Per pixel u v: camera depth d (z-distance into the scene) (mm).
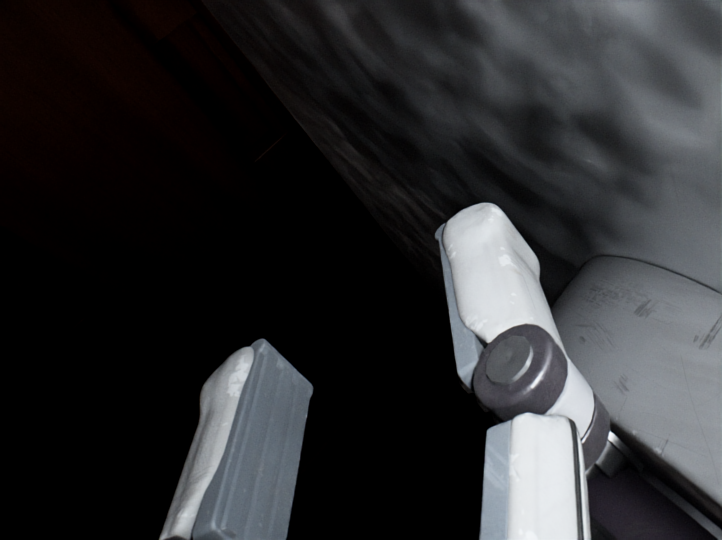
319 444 800
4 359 534
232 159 628
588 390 90
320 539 871
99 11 477
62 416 602
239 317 728
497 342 91
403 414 925
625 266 222
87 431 631
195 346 725
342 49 282
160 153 565
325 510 866
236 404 113
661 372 184
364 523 898
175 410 712
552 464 77
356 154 426
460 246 114
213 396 117
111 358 644
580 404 87
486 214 118
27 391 563
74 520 666
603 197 204
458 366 93
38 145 484
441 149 287
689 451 168
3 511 596
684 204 171
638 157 170
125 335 645
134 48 509
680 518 184
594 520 183
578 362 200
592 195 208
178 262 630
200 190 614
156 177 572
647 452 177
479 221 117
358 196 550
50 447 606
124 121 528
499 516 72
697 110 138
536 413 83
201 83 614
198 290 665
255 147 691
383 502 917
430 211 395
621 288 214
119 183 547
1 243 534
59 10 457
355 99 327
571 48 155
